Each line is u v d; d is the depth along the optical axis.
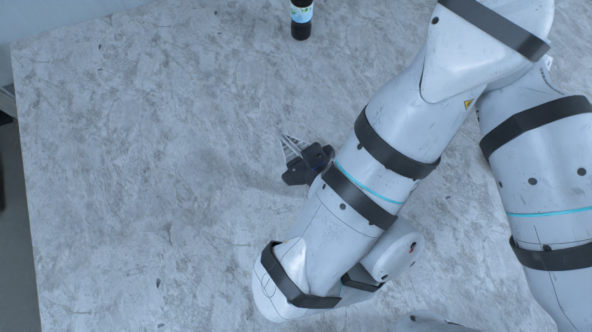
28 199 0.772
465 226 0.765
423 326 0.612
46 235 0.740
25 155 0.815
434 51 0.301
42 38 0.961
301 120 0.868
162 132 0.847
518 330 0.681
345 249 0.386
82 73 0.915
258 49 0.959
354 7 1.031
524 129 0.316
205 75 0.919
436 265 0.729
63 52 0.942
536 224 0.326
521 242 0.349
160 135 0.844
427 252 0.740
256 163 0.818
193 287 0.703
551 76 0.939
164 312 0.683
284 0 1.038
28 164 0.806
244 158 0.822
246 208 0.772
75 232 0.744
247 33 0.982
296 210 0.773
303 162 0.627
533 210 0.326
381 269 0.443
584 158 0.303
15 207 1.515
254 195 0.785
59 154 0.818
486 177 0.814
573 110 0.307
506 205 0.360
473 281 0.717
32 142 0.830
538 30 0.260
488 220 0.771
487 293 0.708
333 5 1.033
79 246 0.732
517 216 0.345
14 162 1.602
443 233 0.757
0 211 1.507
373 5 1.036
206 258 0.727
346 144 0.385
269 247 0.435
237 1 1.033
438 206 0.782
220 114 0.871
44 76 0.909
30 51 0.942
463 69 0.289
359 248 0.389
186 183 0.794
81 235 0.741
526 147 0.323
